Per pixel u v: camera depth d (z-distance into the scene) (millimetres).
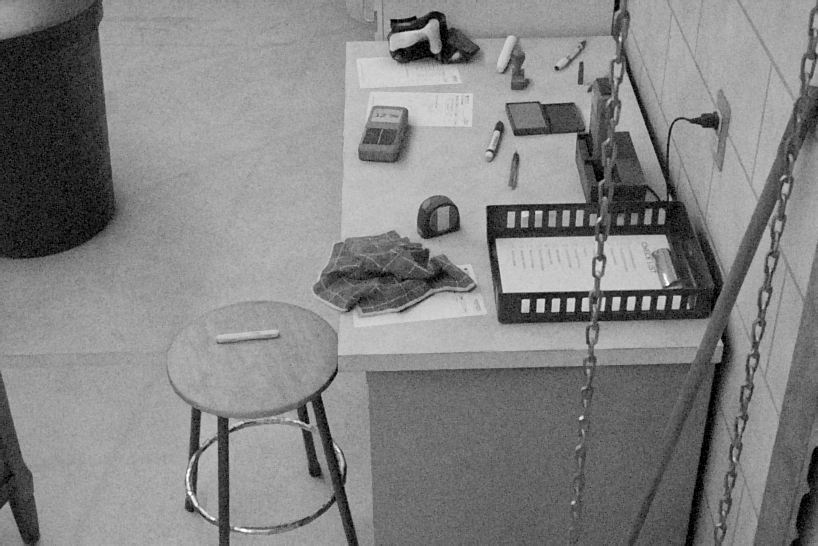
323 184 3842
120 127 4136
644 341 2026
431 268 2121
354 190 2395
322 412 2434
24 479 2597
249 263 3518
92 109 3437
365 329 2059
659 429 2150
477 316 2083
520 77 2703
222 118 4175
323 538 2709
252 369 2383
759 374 1896
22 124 3289
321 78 4391
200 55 4544
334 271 2147
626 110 2628
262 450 2926
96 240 3618
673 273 2134
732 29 1998
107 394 3088
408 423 2129
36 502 2804
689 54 2282
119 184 3856
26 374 3152
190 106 4243
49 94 3282
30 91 3246
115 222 3690
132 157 3983
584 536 2296
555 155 2488
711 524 2203
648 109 2646
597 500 2244
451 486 2216
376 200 2366
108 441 2956
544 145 2519
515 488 2223
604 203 1430
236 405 2305
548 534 2291
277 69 4450
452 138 2545
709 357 1837
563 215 2318
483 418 2126
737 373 2016
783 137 1641
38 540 2715
